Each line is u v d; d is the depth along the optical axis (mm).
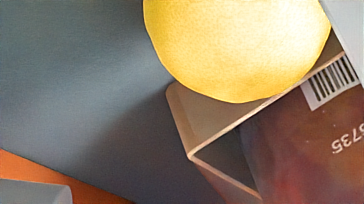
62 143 315
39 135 307
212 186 369
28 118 298
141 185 352
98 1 263
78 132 312
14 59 272
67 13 263
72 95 295
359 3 104
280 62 222
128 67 292
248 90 228
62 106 298
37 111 296
